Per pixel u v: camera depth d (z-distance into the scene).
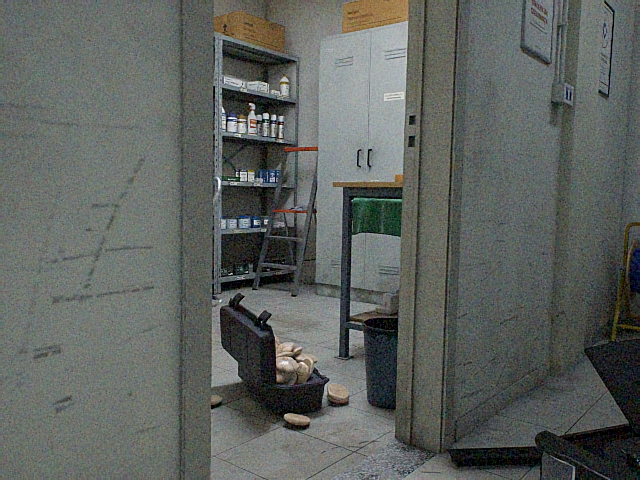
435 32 1.728
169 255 0.955
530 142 2.239
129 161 0.886
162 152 0.932
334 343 3.083
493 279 2.041
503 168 2.046
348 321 2.795
